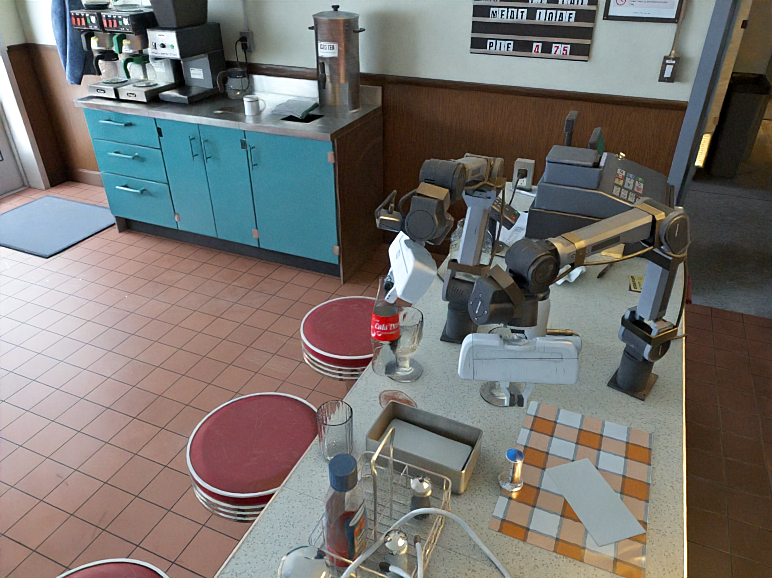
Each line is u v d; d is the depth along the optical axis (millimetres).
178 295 3276
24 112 4350
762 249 3749
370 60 3276
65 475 2183
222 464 1384
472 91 3128
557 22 2787
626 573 884
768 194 4545
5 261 3621
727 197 4494
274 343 2889
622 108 2870
